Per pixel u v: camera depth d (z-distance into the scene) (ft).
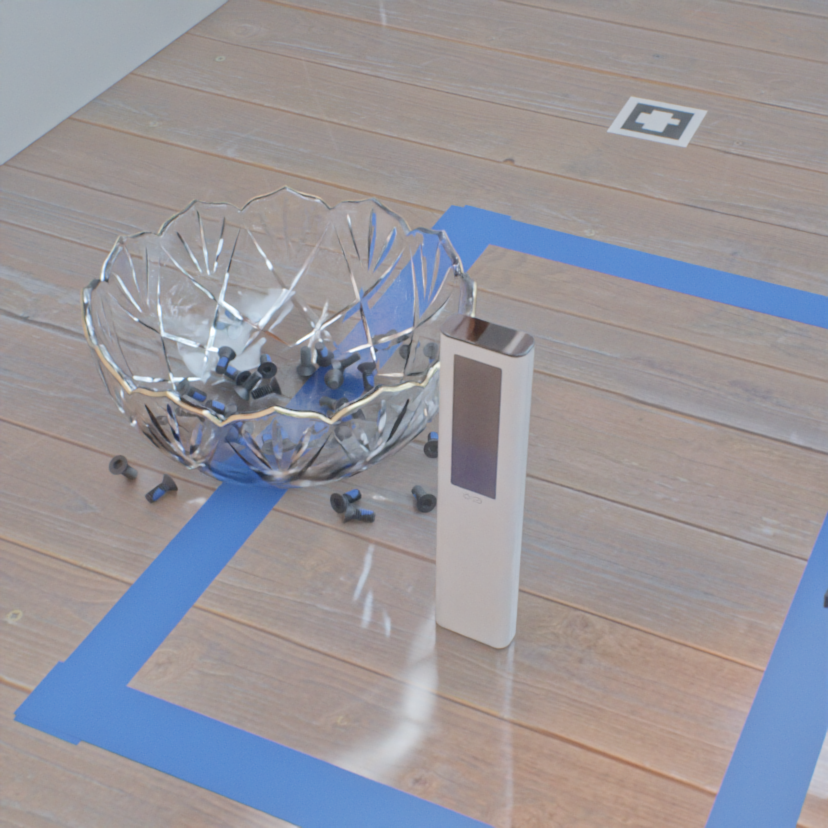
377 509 2.645
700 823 2.144
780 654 2.391
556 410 2.865
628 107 3.813
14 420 2.827
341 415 2.413
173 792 2.177
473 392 2.103
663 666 2.369
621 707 2.304
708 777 2.206
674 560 2.553
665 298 3.159
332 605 2.464
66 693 2.316
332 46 4.068
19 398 2.878
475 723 2.277
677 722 2.284
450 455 2.195
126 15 3.850
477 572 2.309
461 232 3.352
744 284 3.200
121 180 3.511
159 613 2.447
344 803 2.162
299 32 4.131
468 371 2.086
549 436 2.805
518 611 2.457
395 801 2.165
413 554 2.558
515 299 3.152
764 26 4.179
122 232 3.338
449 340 2.070
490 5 4.279
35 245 3.292
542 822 2.142
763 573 2.532
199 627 2.424
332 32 4.134
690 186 3.515
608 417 2.850
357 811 2.152
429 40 4.103
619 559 2.553
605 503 2.662
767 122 3.756
